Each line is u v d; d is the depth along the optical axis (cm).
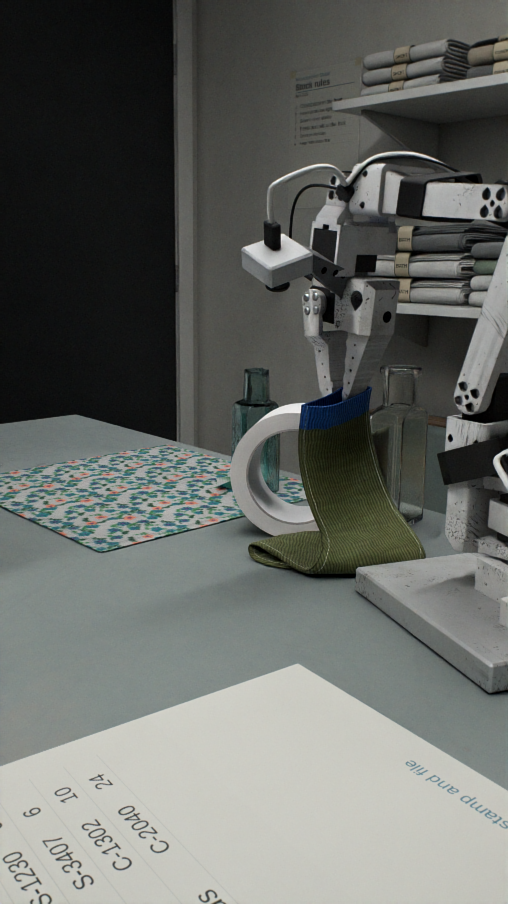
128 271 301.5
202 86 305.4
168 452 100.2
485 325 50.8
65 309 287.2
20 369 279.8
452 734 41.5
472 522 54.4
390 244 62.0
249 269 57.6
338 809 35.6
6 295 272.1
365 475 65.8
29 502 79.0
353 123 256.8
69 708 43.4
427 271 209.9
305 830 34.3
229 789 36.9
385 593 55.0
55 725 41.8
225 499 80.8
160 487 84.6
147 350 312.8
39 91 267.9
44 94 269.2
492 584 53.3
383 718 42.8
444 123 233.9
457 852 33.1
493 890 31.2
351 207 58.4
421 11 234.3
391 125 221.4
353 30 252.3
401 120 223.7
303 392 289.0
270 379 300.3
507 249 48.9
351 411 64.1
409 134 226.8
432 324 246.1
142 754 39.4
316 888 31.1
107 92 284.0
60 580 60.5
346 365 63.2
